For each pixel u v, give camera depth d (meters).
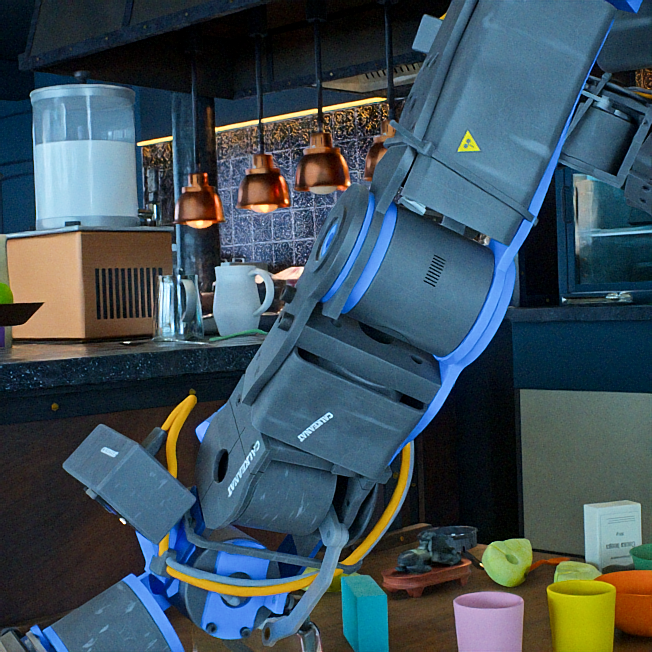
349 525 0.630
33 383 1.516
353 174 8.005
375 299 0.545
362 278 0.540
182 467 1.715
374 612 1.389
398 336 0.565
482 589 1.692
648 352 3.573
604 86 1.041
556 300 4.312
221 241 8.956
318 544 0.655
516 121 0.537
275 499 0.605
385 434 0.581
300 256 8.387
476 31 0.534
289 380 0.564
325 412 0.575
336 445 0.585
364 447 0.586
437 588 1.708
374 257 0.538
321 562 0.635
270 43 6.131
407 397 0.607
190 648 1.457
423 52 1.065
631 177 0.981
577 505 3.773
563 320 3.752
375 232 0.537
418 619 1.549
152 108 9.454
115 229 2.164
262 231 8.645
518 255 4.150
